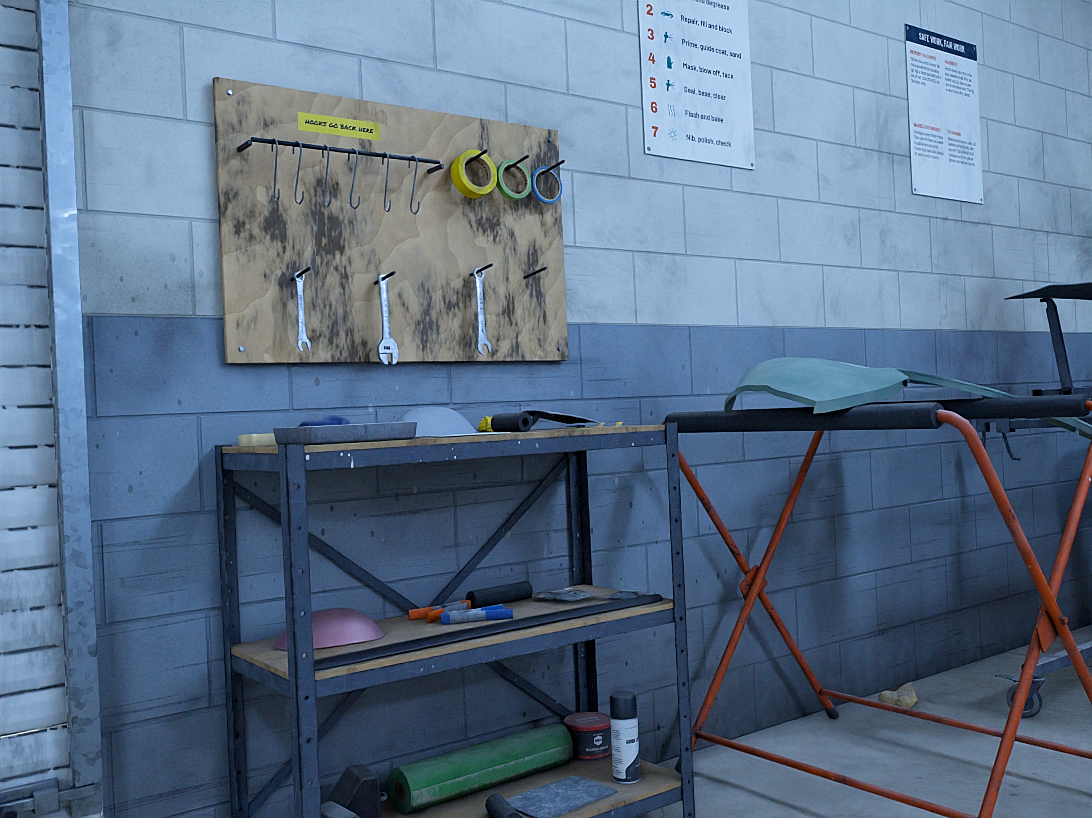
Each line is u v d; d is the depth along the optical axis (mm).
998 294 3965
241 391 2202
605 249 2810
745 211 3142
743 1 3155
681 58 2992
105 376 2041
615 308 2825
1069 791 2538
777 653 3172
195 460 2141
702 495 2889
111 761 2028
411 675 1991
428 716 2448
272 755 2220
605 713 2765
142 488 2077
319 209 2291
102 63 2054
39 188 1935
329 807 2002
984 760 2779
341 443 1960
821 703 3287
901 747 2912
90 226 2032
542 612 2354
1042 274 4161
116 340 2055
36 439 1914
